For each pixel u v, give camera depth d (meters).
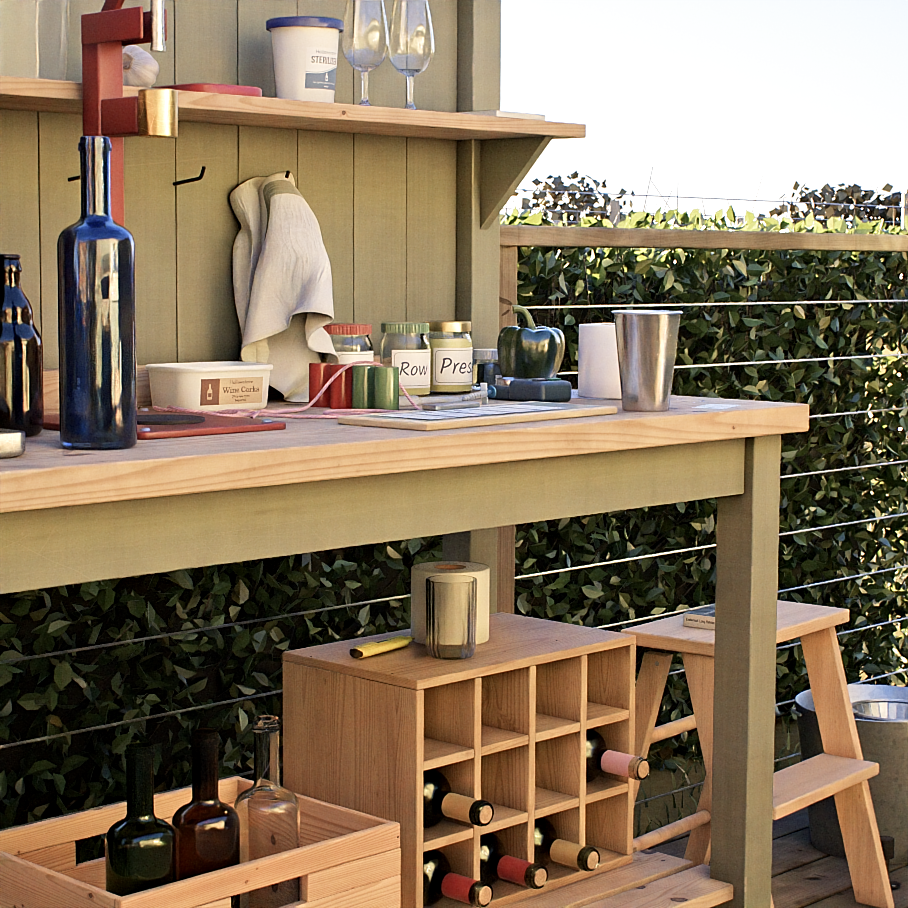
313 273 2.495
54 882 2.096
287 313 2.515
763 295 4.430
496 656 2.528
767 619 2.593
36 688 3.204
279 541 1.992
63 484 1.747
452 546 2.941
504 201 2.855
